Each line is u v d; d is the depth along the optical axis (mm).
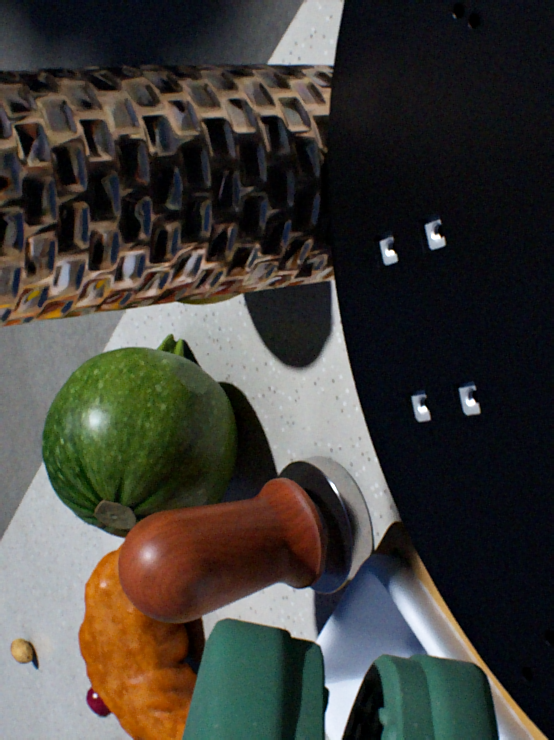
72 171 268
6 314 280
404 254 286
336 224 309
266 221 303
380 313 298
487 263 260
